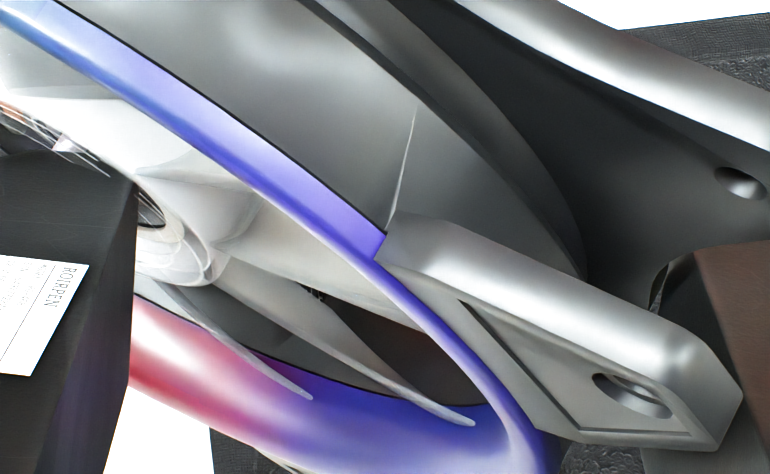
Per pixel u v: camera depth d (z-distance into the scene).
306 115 0.130
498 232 0.141
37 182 0.162
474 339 0.138
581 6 0.417
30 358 0.132
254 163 0.128
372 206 0.133
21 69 0.157
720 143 0.133
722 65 0.405
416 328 0.170
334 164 0.131
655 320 0.126
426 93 0.137
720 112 0.132
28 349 0.133
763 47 0.407
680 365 0.125
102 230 0.154
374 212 0.133
